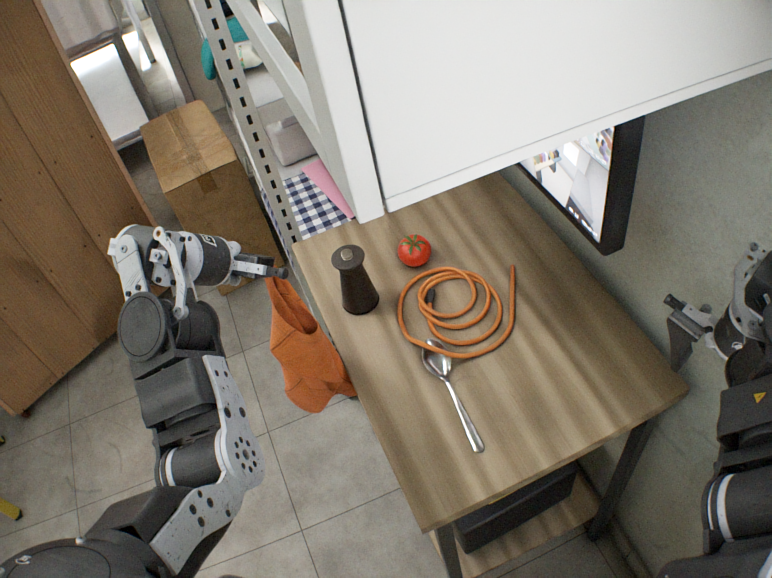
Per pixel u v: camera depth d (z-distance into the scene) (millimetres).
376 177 359
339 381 916
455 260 1027
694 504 918
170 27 2621
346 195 383
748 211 578
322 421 1708
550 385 837
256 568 1444
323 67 295
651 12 346
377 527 1473
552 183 776
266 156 1093
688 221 688
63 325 1836
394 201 376
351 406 1726
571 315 910
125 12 4179
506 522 1190
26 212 1576
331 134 341
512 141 379
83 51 2240
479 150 374
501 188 1129
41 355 1815
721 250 647
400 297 983
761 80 487
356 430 1671
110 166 1725
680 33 367
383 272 1036
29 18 1330
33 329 1753
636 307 891
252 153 1077
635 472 1114
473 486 759
